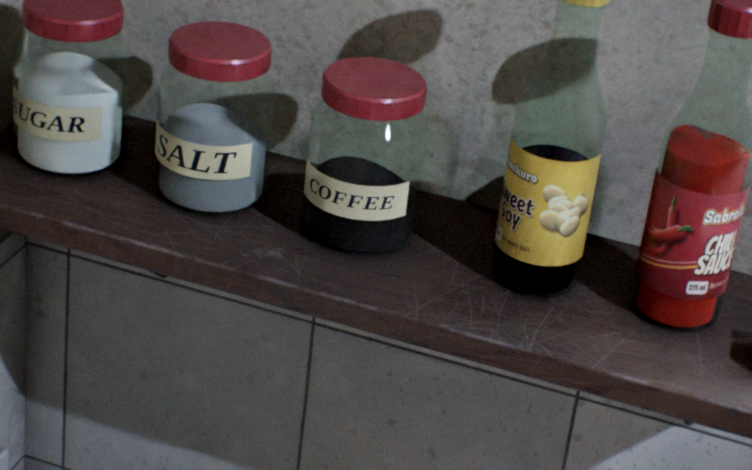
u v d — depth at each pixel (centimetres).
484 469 130.5
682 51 112.4
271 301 110.4
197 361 135.2
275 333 131.6
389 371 129.6
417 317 107.6
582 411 125.6
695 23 111.3
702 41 111.7
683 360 106.5
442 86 119.0
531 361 105.9
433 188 122.6
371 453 133.4
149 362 136.8
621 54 113.8
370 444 133.0
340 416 132.9
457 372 127.7
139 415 139.4
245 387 134.7
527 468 129.2
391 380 129.9
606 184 118.1
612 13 112.9
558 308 110.3
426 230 117.4
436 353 127.6
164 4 123.5
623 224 118.9
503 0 115.0
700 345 108.2
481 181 121.1
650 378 104.3
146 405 138.7
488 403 127.9
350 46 120.1
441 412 129.6
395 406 130.8
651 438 124.6
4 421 139.9
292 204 118.6
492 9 115.5
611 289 113.1
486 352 106.7
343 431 133.4
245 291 110.7
